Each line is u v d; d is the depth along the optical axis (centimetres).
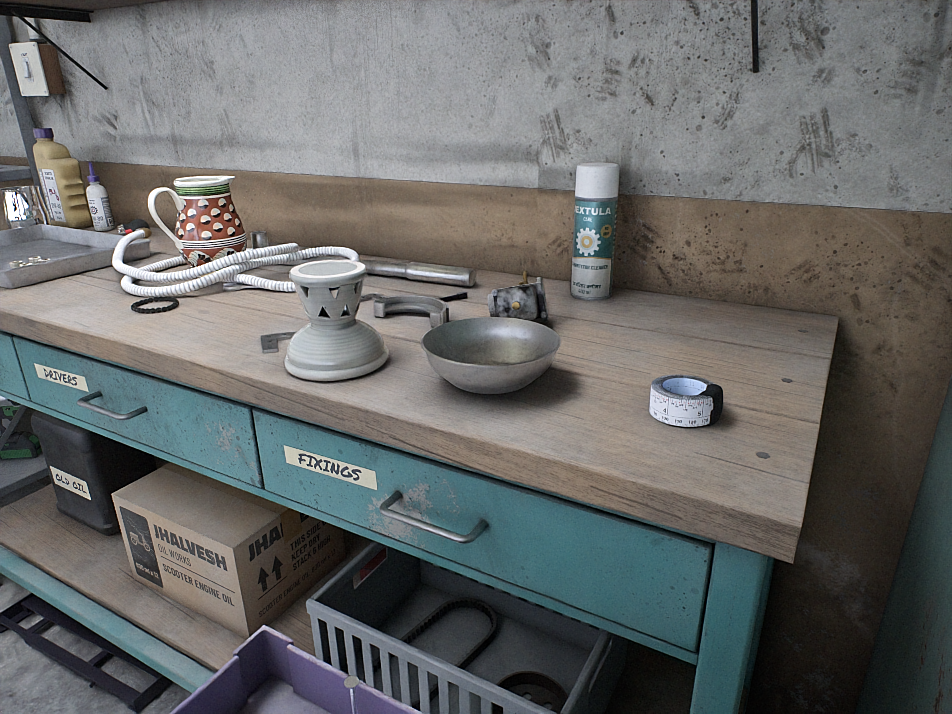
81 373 99.7
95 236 140.2
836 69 83.8
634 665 118.5
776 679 118.6
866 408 95.6
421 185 121.1
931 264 85.7
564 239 110.5
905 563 94.2
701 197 97.2
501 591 127.7
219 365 78.5
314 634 109.5
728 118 91.9
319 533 137.5
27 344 105.3
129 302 103.3
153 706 132.7
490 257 118.9
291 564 131.4
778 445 59.1
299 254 119.6
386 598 127.7
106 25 149.2
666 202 100.0
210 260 115.0
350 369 73.5
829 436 99.6
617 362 77.7
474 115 111.1
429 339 73.5
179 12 136.7
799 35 84.5
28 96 173.4
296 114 130.3
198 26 135.4
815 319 91.1
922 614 76.9
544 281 111.4
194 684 118.5
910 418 93.1
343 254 118.6
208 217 112.9
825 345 81.8
